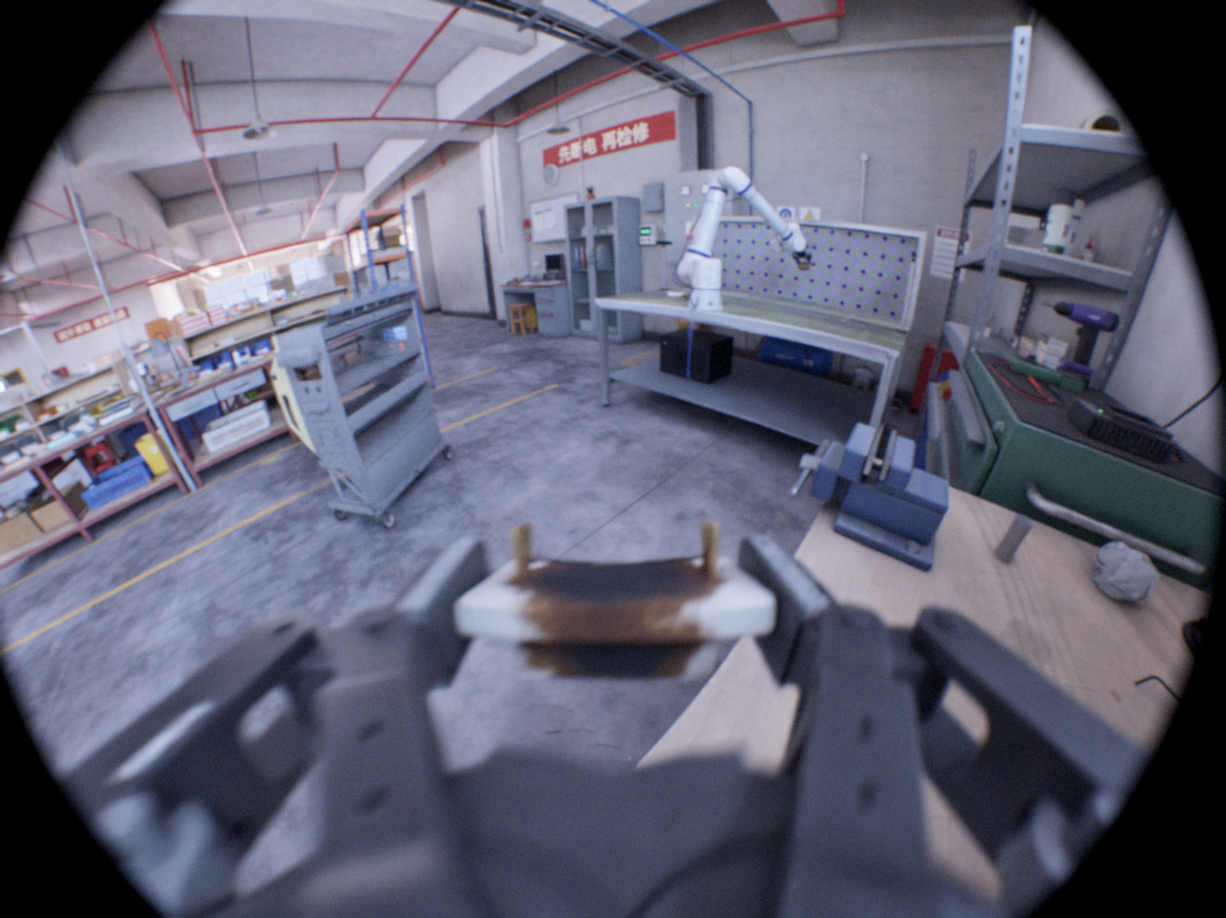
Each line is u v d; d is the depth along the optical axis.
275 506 1.910
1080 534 0.332
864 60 1.696
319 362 1.280
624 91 3.214
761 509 1.742
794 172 2.613
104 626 0.968
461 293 7.530
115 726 0.634
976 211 1.737
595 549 1.587
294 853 0.526
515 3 1.296
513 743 0.890
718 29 2.238
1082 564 0.267
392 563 1.526
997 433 0.440
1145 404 0.380
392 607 0.062
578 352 4.321
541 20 1.493
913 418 2.560
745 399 2.322
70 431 1.450
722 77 2.511
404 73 2.020
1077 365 0.530
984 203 1.116
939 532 0.369
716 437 2.389
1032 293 1.114
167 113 1.650
